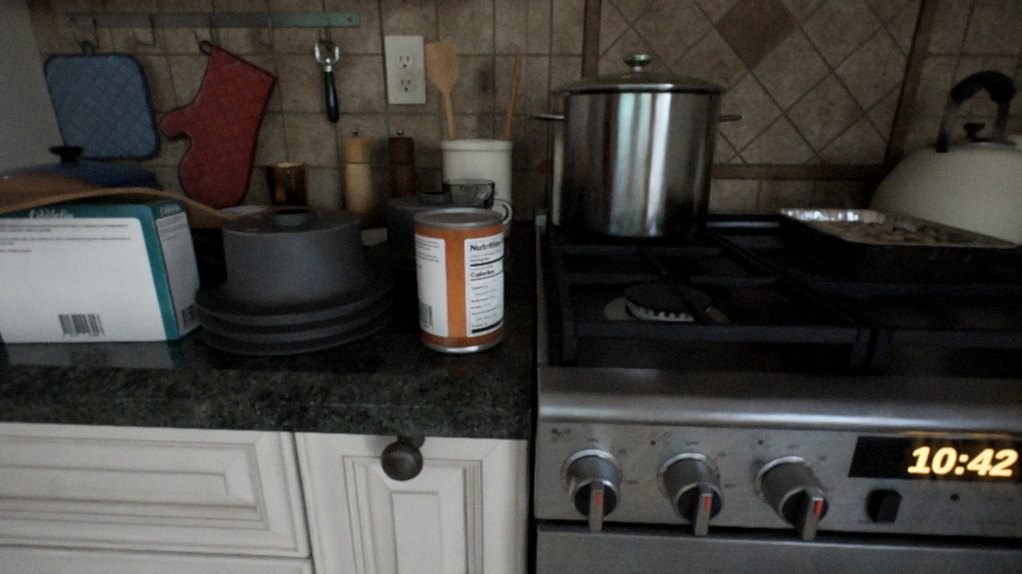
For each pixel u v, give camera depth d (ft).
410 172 2.800
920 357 1.384
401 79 2.871
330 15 2.820
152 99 3.031
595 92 1.970
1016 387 1.122
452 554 1.441
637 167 1.991
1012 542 1.222
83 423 1.211
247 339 1.327
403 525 1.387
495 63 2.880
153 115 2.951
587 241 2.777
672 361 1.349
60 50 2.971
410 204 1.814
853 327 1.210
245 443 1.320
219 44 2.924
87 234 1.288
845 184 2.995
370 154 3.074
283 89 2.977
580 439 1.163
